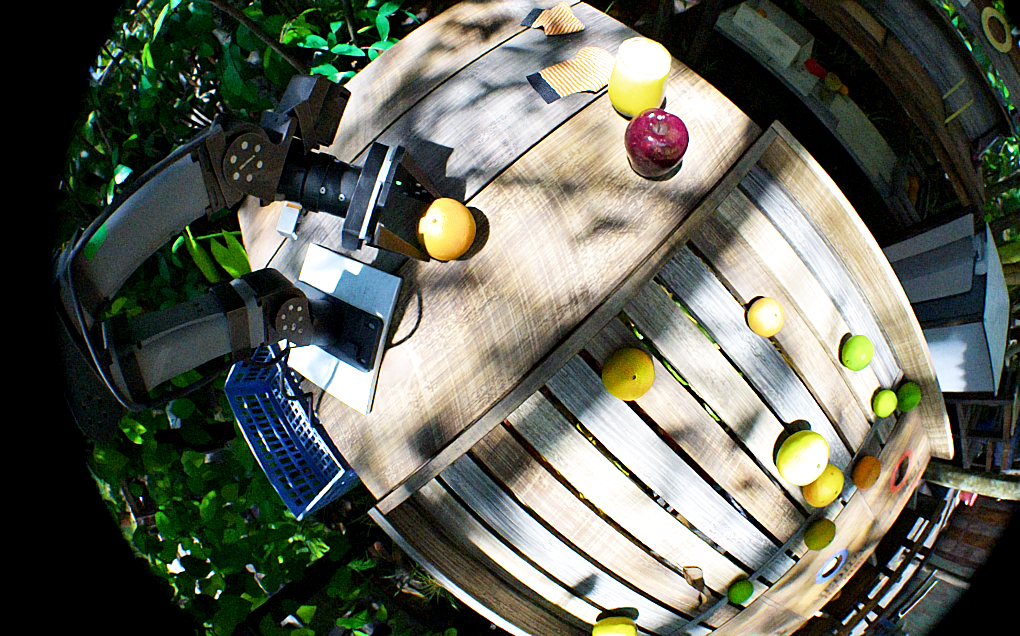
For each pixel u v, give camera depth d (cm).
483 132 42.7
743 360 38.3
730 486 34.7
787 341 38.5
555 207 40.2
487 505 35.2
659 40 128.3
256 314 20.8
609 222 39.7
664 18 113.4
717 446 36.1
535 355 36.7
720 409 37.1
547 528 34.9
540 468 36.3
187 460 35.6
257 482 59.7
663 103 43.3
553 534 34.4
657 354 73.5
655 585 31.4
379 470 33.7
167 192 8.8
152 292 44.0
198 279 73.9
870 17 56.9
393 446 34.5
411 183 32.5
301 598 40.2
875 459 29.1
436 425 35.1
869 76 134.5
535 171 41.3
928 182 87.0
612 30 46.8
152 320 9.6
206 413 107.8
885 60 54.0
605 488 35.5
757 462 104.3
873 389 35.8
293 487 53.3
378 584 91.5
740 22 109.2
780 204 42.5
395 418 35.3
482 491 35.6
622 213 39.9
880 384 36.8
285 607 29.8
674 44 146.2
